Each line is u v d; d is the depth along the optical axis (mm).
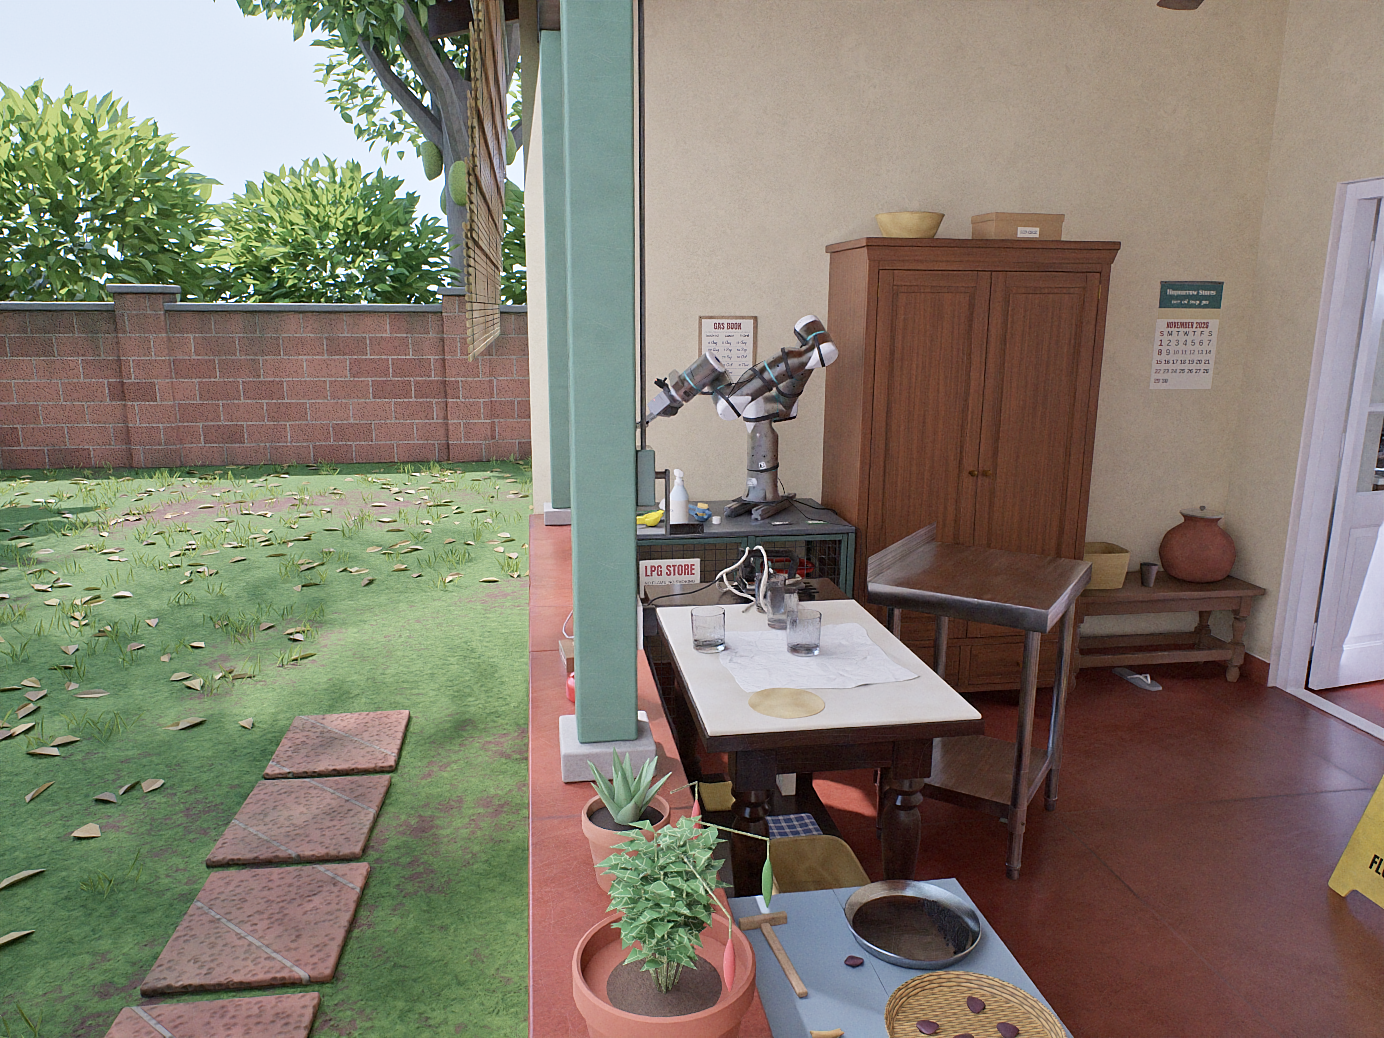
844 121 3905
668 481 1743
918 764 2100
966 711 2032
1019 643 3969
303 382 10034
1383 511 4163
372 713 3909
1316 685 4251
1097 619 4571
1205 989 2392
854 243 3621
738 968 1049
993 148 4023
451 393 10221
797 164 3912
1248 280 4326
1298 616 4197
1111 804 3285
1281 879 2857
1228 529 4537
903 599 2811
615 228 1592
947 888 1898
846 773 3493
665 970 991
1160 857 2968
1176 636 4539
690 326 3983
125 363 9667
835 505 4010
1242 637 4467
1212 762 3594
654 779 1774
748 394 3558
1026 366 3722
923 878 2851
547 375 3934
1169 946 2553
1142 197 4168
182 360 9808
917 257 3555
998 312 3656
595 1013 956
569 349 1629
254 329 9852
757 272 3979
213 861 2876
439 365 10210
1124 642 4502
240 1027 2206
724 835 2695
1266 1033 2247
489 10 1867
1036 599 2698
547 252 3637
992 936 1753
